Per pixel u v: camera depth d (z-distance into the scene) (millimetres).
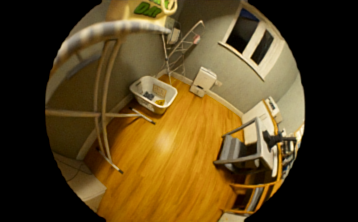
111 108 694
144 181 501
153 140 772
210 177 640
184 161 716
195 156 773
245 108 1275
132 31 100
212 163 753
